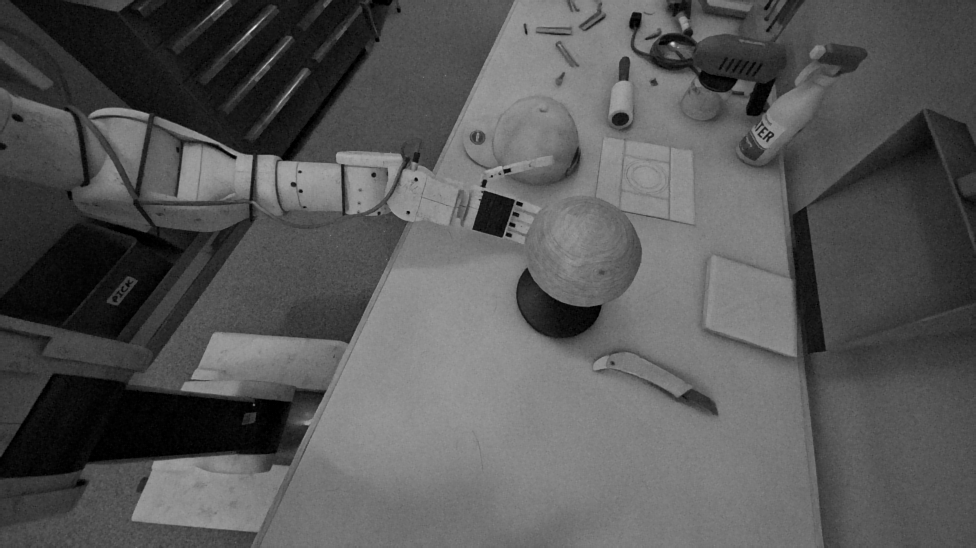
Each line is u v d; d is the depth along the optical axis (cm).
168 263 158.1
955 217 41.2
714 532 47.5
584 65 92.1
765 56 69.1
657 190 73.4
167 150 44.6
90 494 123.0
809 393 59.0
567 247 40.3
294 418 114.9
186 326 150.4
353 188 53.0
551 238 41.3
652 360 57.8
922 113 43.8
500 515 48.1
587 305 44.4
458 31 248.1
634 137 80.5
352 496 48.9
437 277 64.2
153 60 121.9
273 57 159.1
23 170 36.0
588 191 73.4
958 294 38.7
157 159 43.2
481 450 51.6
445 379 56.1
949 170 38.9
